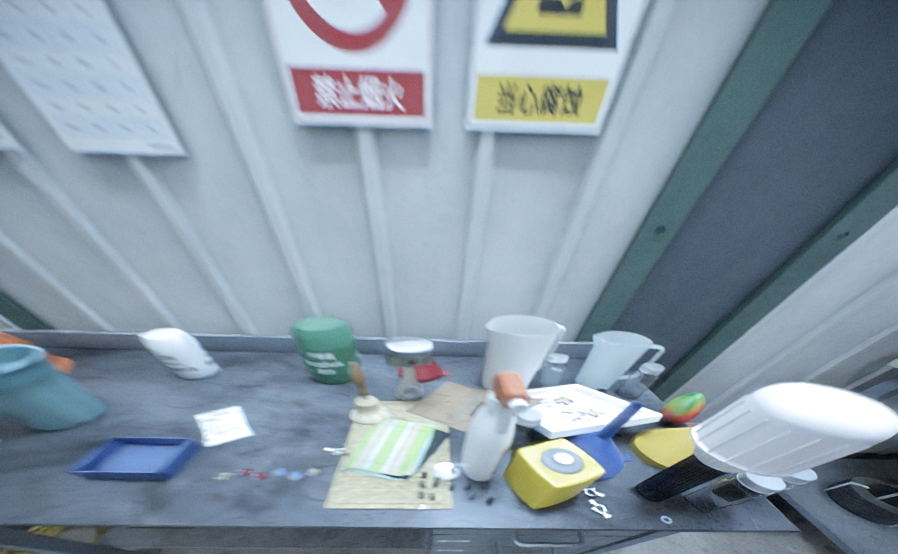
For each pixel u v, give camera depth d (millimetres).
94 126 474
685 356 931
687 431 467
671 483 384
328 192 561
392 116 463
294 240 636
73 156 517
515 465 413
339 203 576
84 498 417
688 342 881
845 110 465
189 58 423
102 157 518
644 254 644
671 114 470
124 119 467
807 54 418
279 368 730
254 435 531
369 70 423
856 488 1118
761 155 512
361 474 460
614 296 733
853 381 1033
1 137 486
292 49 407
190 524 389
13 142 491
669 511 425
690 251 653
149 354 772
